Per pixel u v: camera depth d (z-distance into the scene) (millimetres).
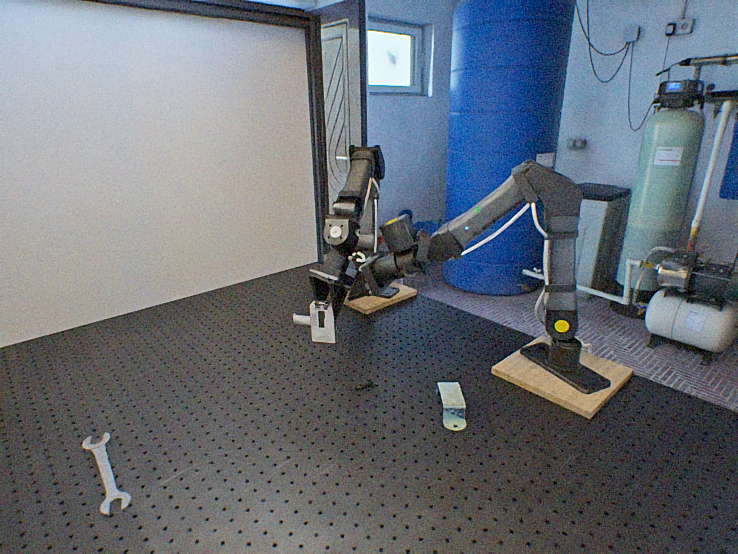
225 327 1211
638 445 764
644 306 2688
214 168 1376
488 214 874
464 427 808
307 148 1581
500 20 2808
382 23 3830
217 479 707
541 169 804
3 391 943
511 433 797
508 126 2991
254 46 1365
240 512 648
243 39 1338
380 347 1095
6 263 1090
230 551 590
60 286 1179
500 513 639
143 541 606
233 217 1458
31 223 1104
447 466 725
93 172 1165
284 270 1643
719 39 2867
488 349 1080
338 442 782
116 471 726
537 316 948
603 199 3008
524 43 2813
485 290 3419
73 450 773
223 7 1249
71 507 660
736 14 2779
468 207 3292
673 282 2526
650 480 692
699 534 603
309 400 897
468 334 1151
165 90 1231
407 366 1011
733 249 3071
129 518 641
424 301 1356
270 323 1230
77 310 1220
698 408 855
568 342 916
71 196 1146
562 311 894
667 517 629
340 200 1096
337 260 1070
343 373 988
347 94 3034
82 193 1160
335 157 3300
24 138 1055
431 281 3735
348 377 973
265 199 1520
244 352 1082
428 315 1262
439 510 646
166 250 1340
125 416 859
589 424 820
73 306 1211
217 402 898
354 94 2982
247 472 720
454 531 613
